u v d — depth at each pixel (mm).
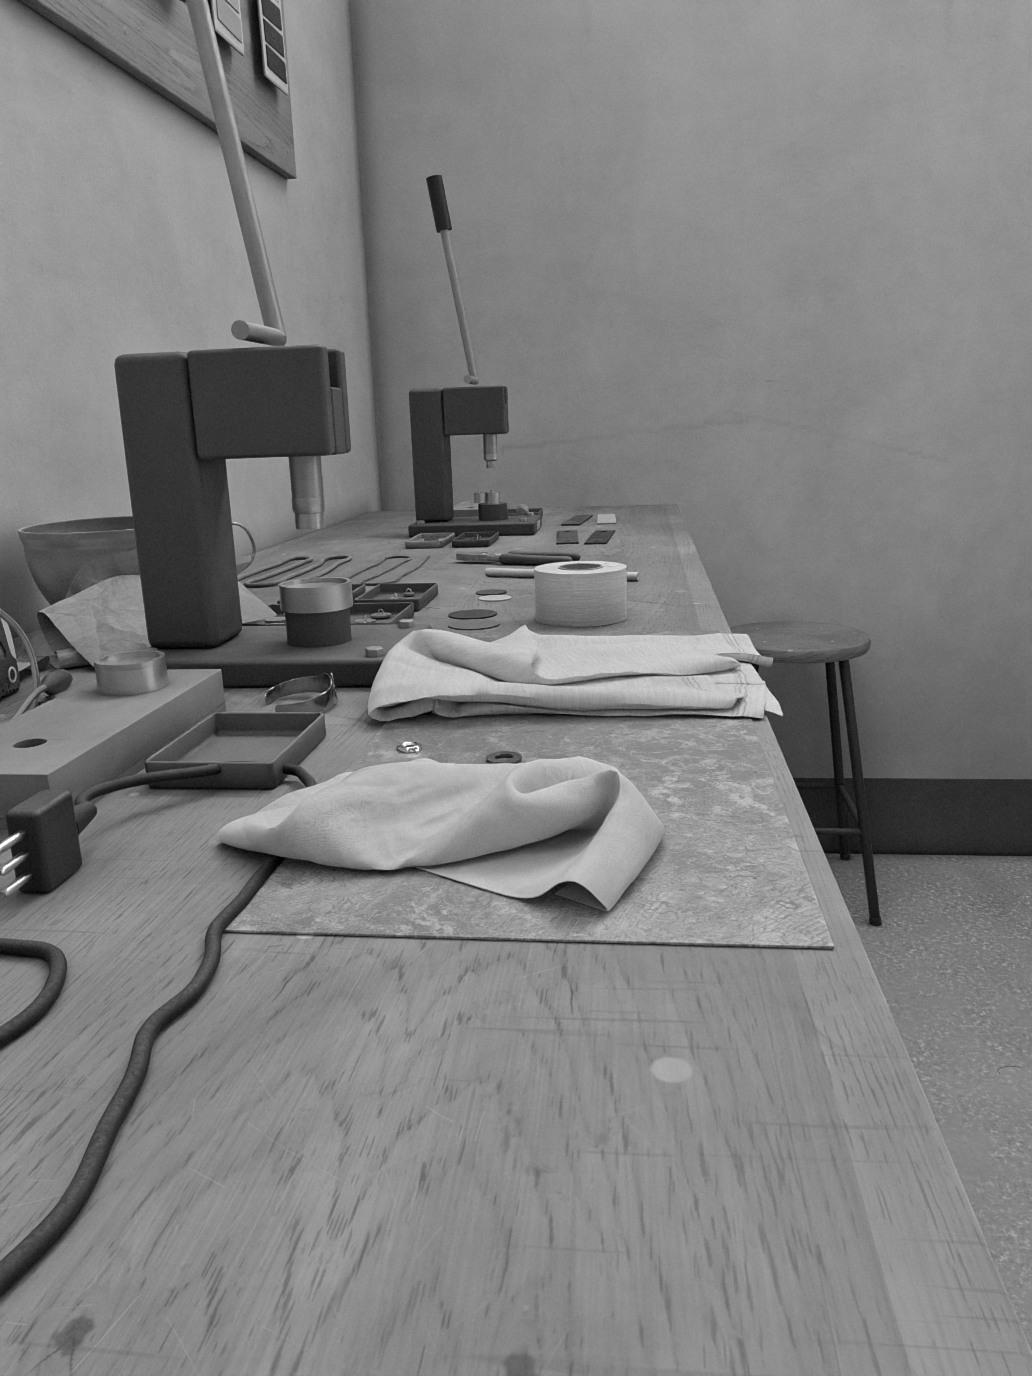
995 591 2352
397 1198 260
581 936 387
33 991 364
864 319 2239
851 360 2263
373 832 459
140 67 1238
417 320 2351
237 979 367
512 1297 229
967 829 2502
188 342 1417
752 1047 317
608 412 2353
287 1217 255
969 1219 247
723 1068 308
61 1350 219
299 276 1881
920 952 2078
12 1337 223
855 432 2300
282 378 756
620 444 2368
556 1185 263
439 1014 341
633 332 2303
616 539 1654
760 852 455
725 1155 271
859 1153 270
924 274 2202
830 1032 324
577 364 2334
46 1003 348
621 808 439
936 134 2131
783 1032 325
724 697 662
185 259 1407
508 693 661
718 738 617
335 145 2103
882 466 2312
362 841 451
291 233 1837
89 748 544
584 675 709
